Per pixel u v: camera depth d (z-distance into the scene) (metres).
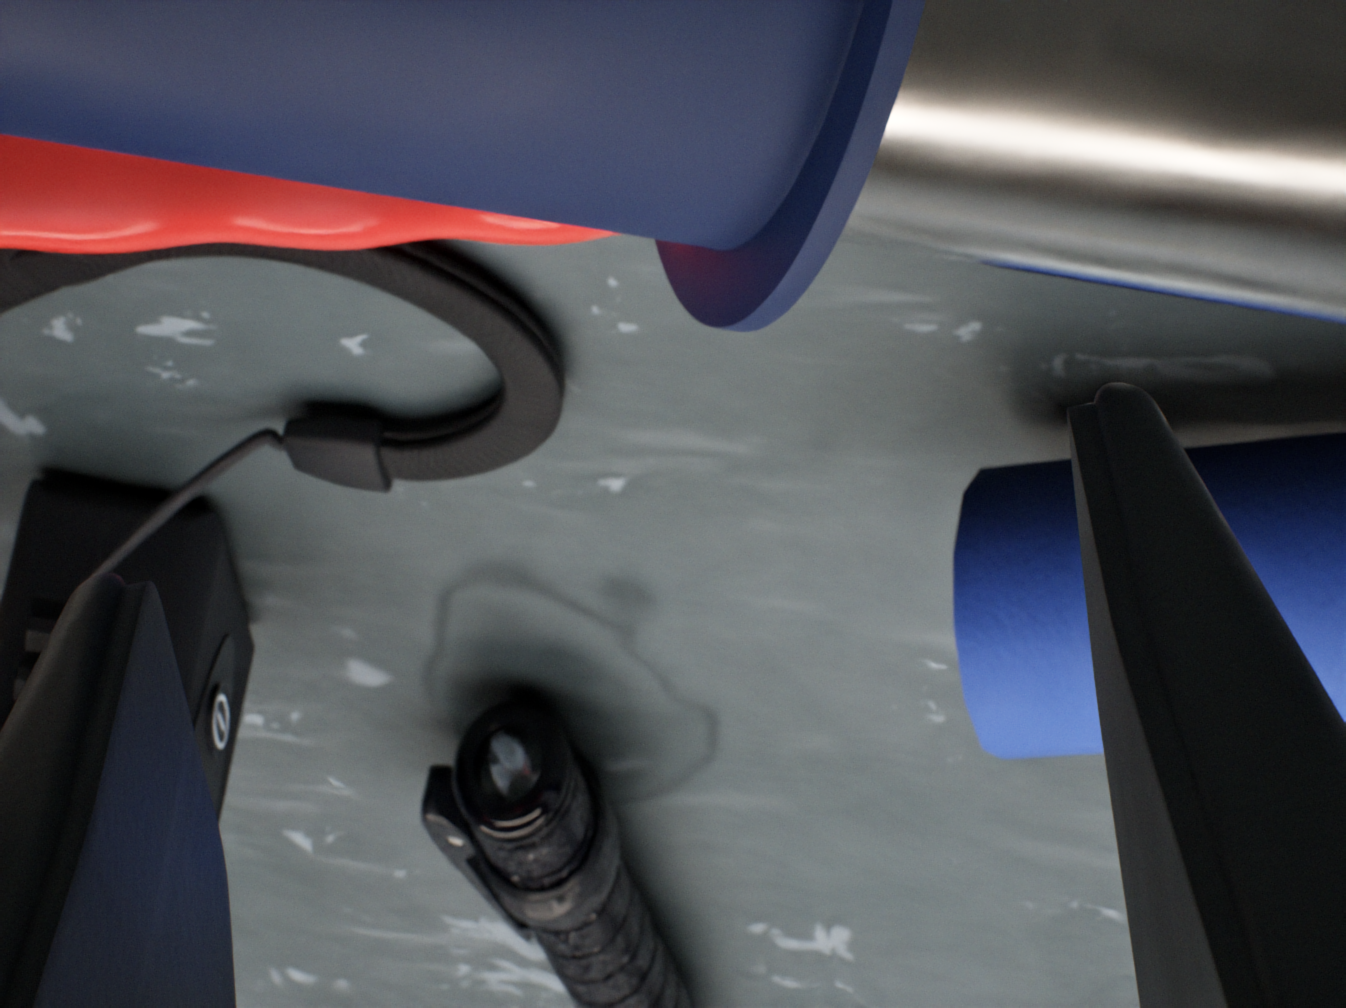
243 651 0.403
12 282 0.337
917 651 0.382
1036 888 0.442
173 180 0.204
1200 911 0.086
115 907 0.101
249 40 0.156
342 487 0.373
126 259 0.324
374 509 0.376
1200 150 0.170
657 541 0.369
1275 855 0.086
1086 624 0.304
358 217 0.213
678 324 0.324
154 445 0.373
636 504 0.362
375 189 0.171
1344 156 0.172
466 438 0.346
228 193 0.207
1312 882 0.085
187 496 0.362
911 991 0.490
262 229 0.210
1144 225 0.175
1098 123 0.168
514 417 0.338
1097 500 0.103
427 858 0.480
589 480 0.359
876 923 0.466
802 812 0.434
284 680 0.428
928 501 0.347
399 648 0.411
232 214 0.208
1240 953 0.084
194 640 0.376
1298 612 0.295
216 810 0.398
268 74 0.158
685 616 0.386
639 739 0.422
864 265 0.307
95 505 0.380
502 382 0.342
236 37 0.156
